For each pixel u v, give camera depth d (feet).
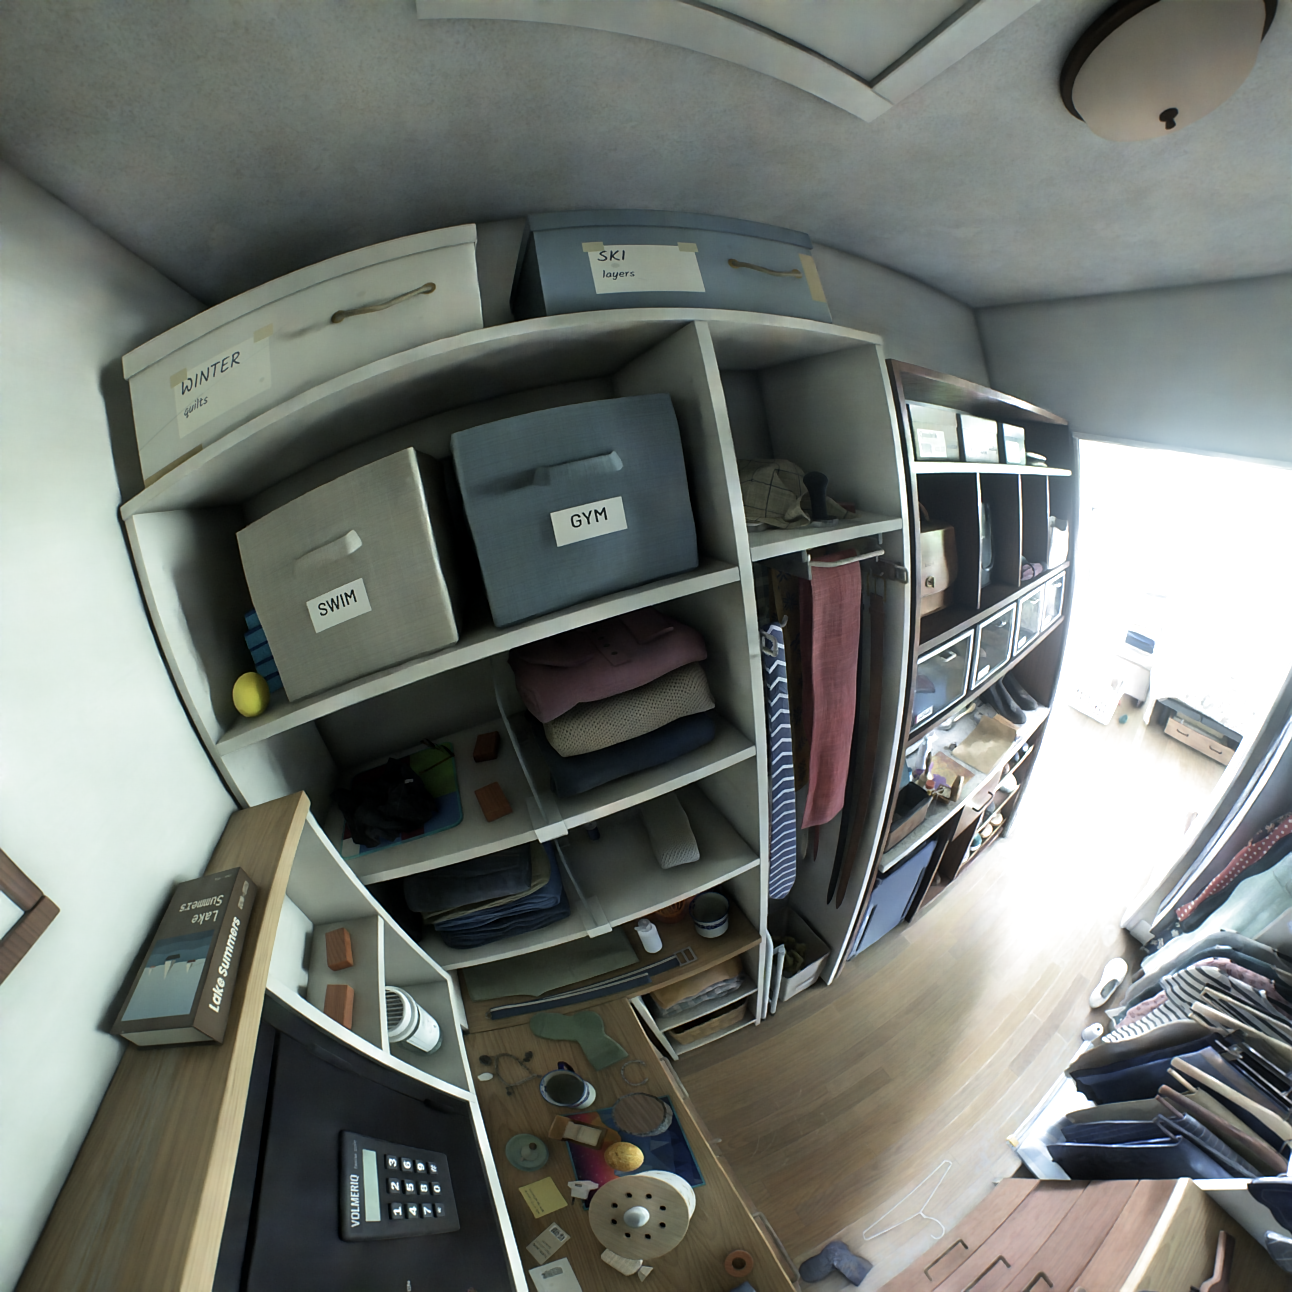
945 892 5.409
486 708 3.043
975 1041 2.934
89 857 0.421
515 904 2.340
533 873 2.392
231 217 0.605
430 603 1.564
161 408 0.708
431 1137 0.807
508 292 2.053
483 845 1.940
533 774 2.410
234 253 0.818
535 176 1.330
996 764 4.155
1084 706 7.492
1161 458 7.522
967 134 0.669
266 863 1.031
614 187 1.611
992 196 1.090
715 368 1.575
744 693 2.276
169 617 1.041
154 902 0.609
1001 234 1.487
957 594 3.146
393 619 1.527
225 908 0.700
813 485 2.092
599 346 1.695
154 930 0.553
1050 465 3.501
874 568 2.521
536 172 1.291
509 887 2.185
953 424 2.277
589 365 2.052
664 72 0.629
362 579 1.427
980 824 5.006
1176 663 4.861
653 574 1.885
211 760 1.267
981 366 3.706
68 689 0.484
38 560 0.372
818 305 1.628
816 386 2.367
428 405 1.879
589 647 2.314
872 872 3.633
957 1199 1.247
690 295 1.462
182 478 0.858
